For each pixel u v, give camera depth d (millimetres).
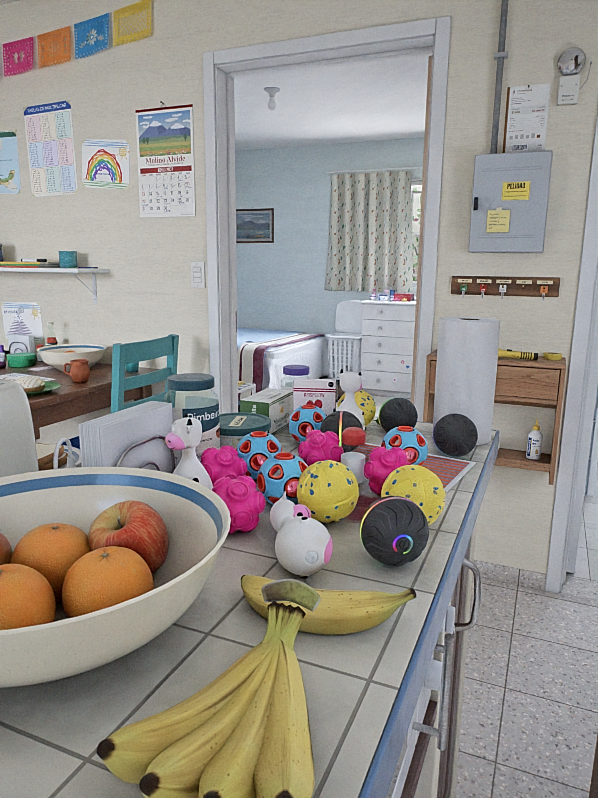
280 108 4610
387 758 414
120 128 2685
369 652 504
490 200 2057
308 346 5782
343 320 6177
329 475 727
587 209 2013
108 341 2949
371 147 5773
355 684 466
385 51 2249
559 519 2246
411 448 908
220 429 962
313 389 1151
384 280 5862
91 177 2798
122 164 2717
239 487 701
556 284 2092
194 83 2501
